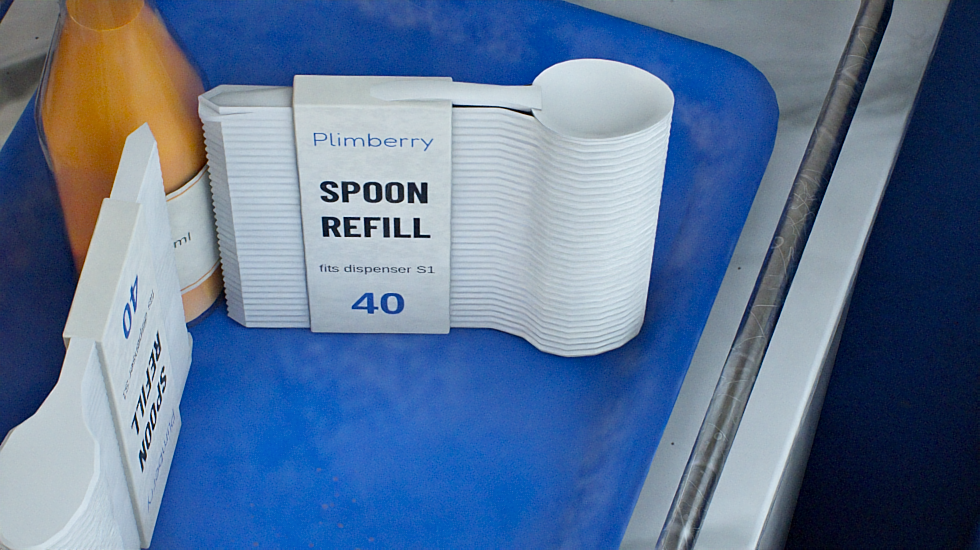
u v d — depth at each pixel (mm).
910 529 1489
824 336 916
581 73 791
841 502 1493
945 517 1462
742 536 872
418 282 864
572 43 954
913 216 1230
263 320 889
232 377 885
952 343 1310
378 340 894
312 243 843
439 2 963
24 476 704
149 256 775
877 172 955
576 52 955
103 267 741
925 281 1272
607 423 874
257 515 856
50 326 894
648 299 904
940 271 1260
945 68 1129
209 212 846
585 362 891
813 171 881
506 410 880
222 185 819
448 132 788
